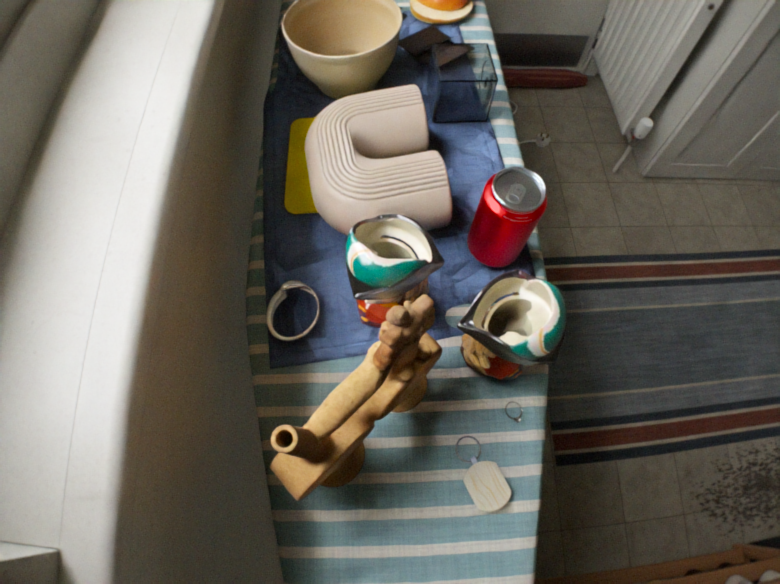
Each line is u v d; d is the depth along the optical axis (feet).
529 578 1.341
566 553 3.875
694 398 4.373
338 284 1.730
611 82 5.179
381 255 1.512
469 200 1.863
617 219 5.218
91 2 1.415
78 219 1.091
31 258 1.051
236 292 2.050
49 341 0.965
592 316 4.743
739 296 4.800
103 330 0.974
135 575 1.055
